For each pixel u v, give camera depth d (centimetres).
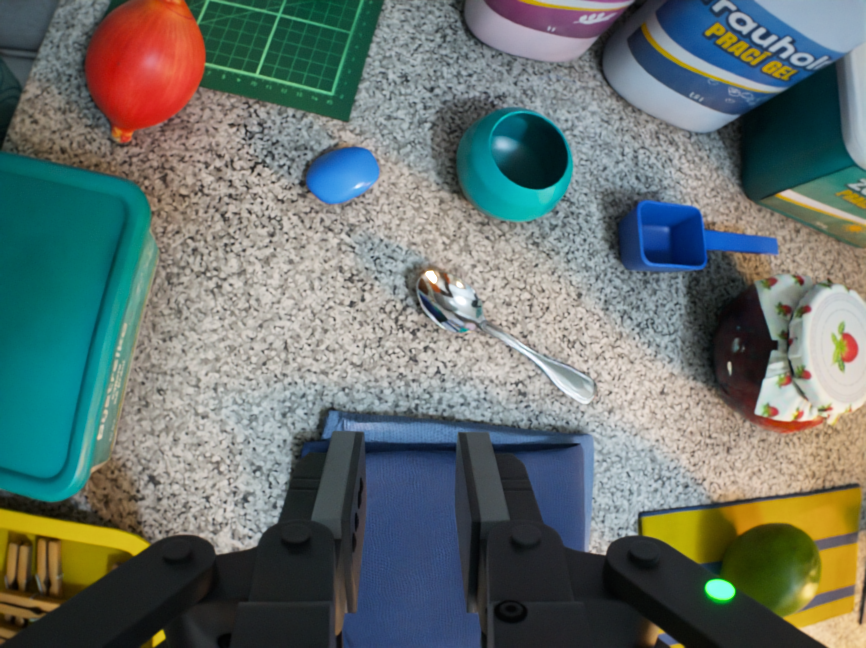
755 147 45.4
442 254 39.3
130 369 32.7
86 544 31.1
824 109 37.8
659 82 40.7
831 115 37.1
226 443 34.4
